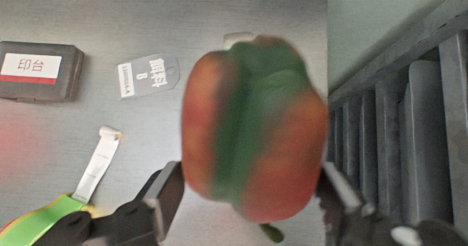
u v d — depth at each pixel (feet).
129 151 0.886
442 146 1.147
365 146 1.640
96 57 0.961
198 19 0.981
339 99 1.868
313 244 0.810
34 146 0.899
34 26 0.996
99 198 0.857
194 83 0.277
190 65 0.943
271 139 0.267
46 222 0.701
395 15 1.149
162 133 0.895
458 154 0.880
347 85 1.707
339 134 2.155
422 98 1.194
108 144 0.883
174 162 0.402
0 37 0.991
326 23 0.963
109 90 0.933
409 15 1.140
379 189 1.362
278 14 0.975
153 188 0.330
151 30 0.977
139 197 0.332
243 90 0.268
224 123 0.276
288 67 0.297
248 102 0.275
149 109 0.914
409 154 1.180
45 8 1.011
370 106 1.692
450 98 0.932
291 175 0.295
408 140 1.195
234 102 0.267
